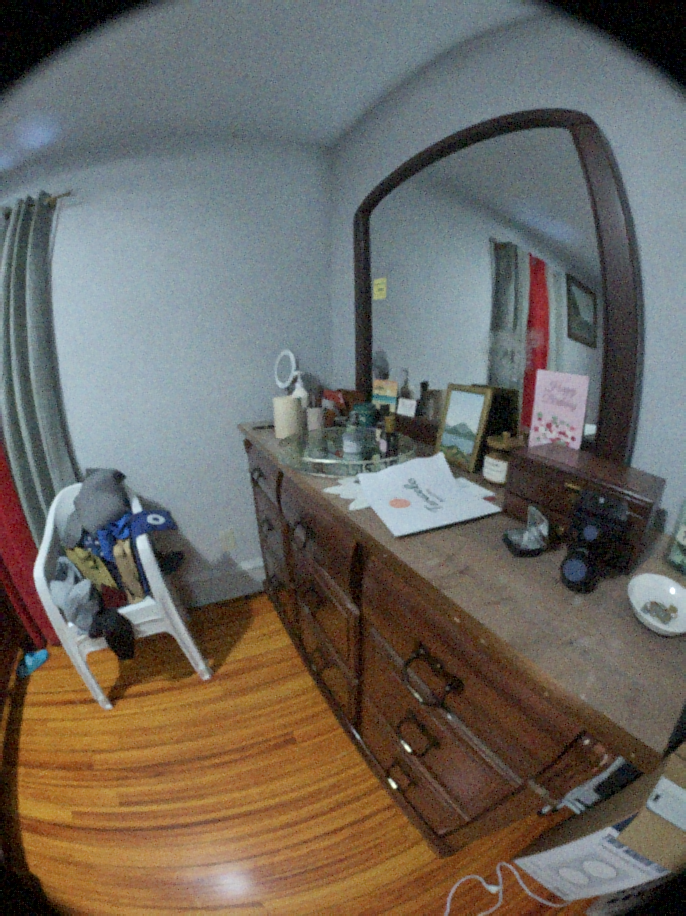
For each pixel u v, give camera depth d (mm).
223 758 787
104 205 770
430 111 561
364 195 1012
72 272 829
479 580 364
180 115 614
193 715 941
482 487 645
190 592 1527
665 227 248
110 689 955
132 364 1113
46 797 341
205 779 691
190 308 1155
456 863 402
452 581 367
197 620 1458
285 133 938
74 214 710
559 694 202
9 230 482
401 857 456
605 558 293
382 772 704
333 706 965
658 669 176
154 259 998
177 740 818
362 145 905
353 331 1325
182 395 1262
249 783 708
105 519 946
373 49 360
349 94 657
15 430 834
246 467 1503
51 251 722
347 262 1245
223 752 811
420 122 620
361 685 769
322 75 523
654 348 380
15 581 899
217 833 501
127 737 765
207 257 1105
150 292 1046
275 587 1473
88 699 866
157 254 996
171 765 711
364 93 648
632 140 174
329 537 685
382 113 727
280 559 1229
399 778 620
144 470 1270
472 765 358
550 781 219
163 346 1155
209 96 543
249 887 327
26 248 613
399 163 787
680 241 234
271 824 569
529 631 275
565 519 410
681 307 297
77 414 1047
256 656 1274
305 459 721
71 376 986
